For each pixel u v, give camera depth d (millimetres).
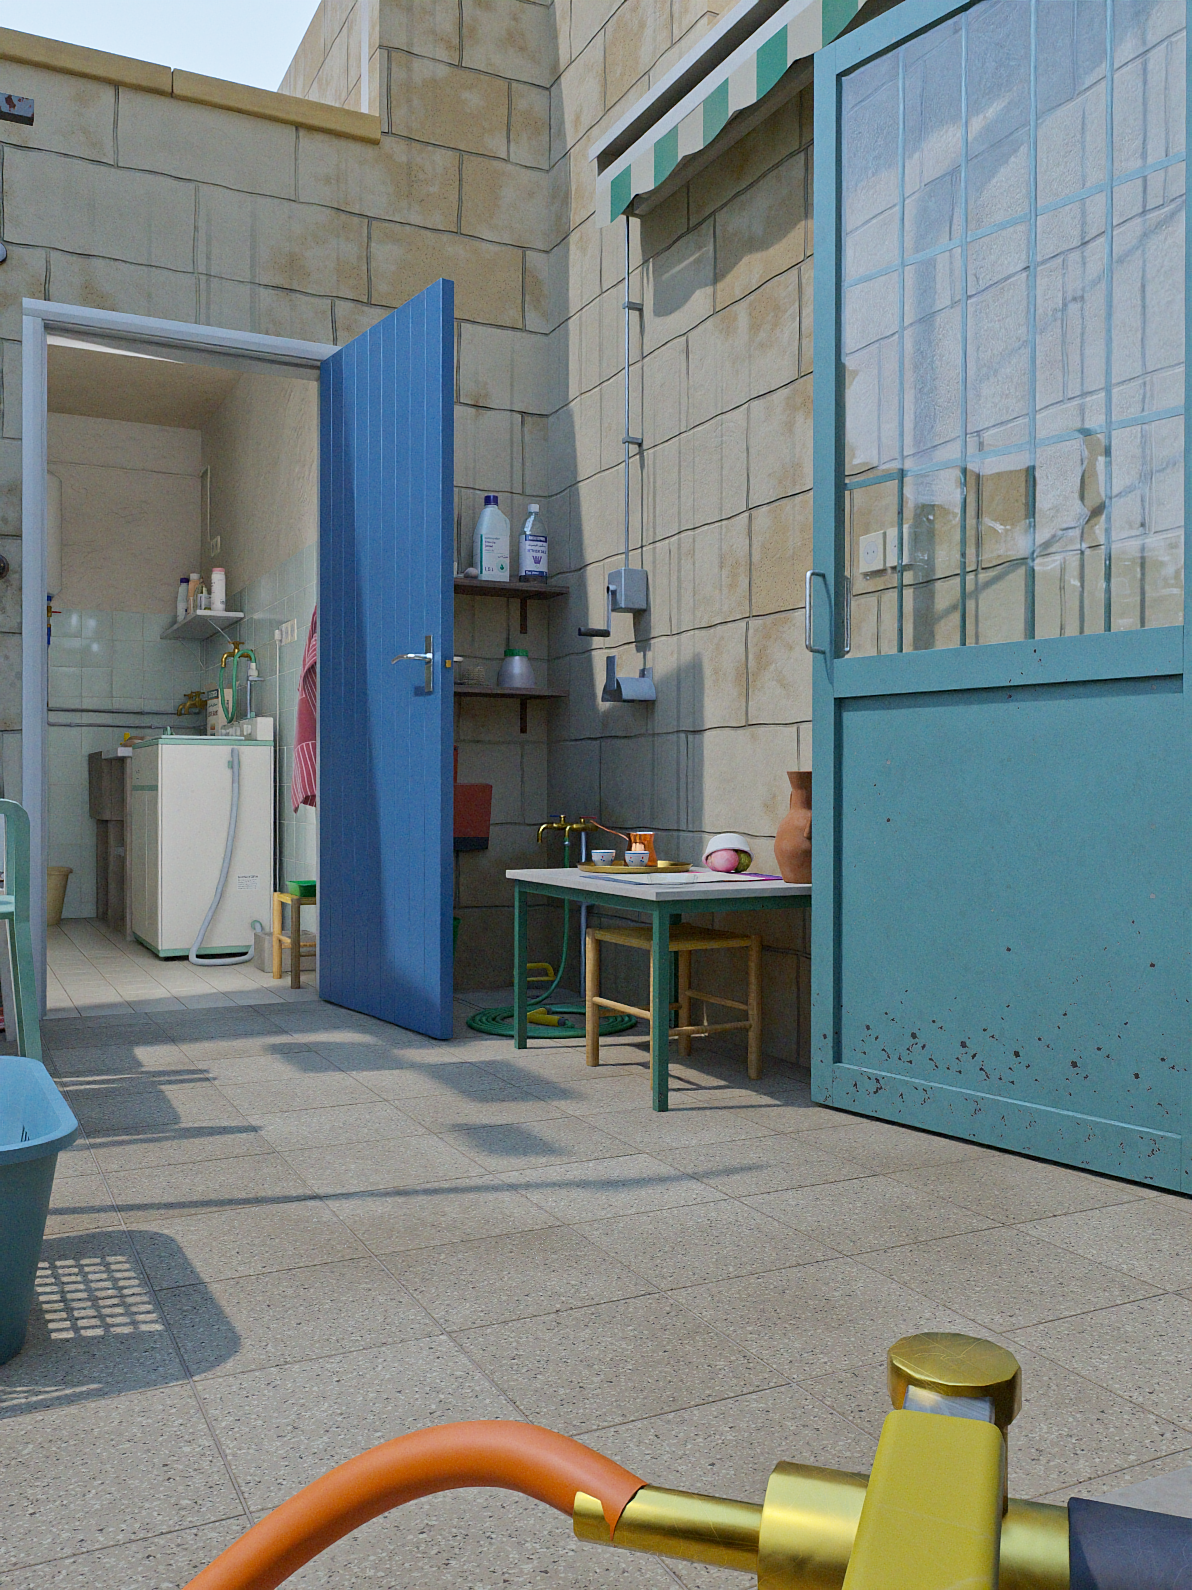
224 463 6573
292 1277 1816
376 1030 3680
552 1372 1521
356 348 3954
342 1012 3975
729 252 3518
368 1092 2926
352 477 3980
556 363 4497
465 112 4420
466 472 4428
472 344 4435
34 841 3825
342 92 4670
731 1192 2204
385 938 3786
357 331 4258
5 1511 1226
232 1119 2684
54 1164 1556
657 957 2753
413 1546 1171
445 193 4389
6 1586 1111
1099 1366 1540
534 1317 1680
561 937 4461
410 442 3647
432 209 4369
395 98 4311
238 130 4087
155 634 7039
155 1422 1399
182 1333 1628
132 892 5761
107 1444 1352
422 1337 1619
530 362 4530
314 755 4752
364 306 4268
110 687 6940
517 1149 2464
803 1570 220
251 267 4106
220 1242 1955
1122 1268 1857
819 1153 2442
